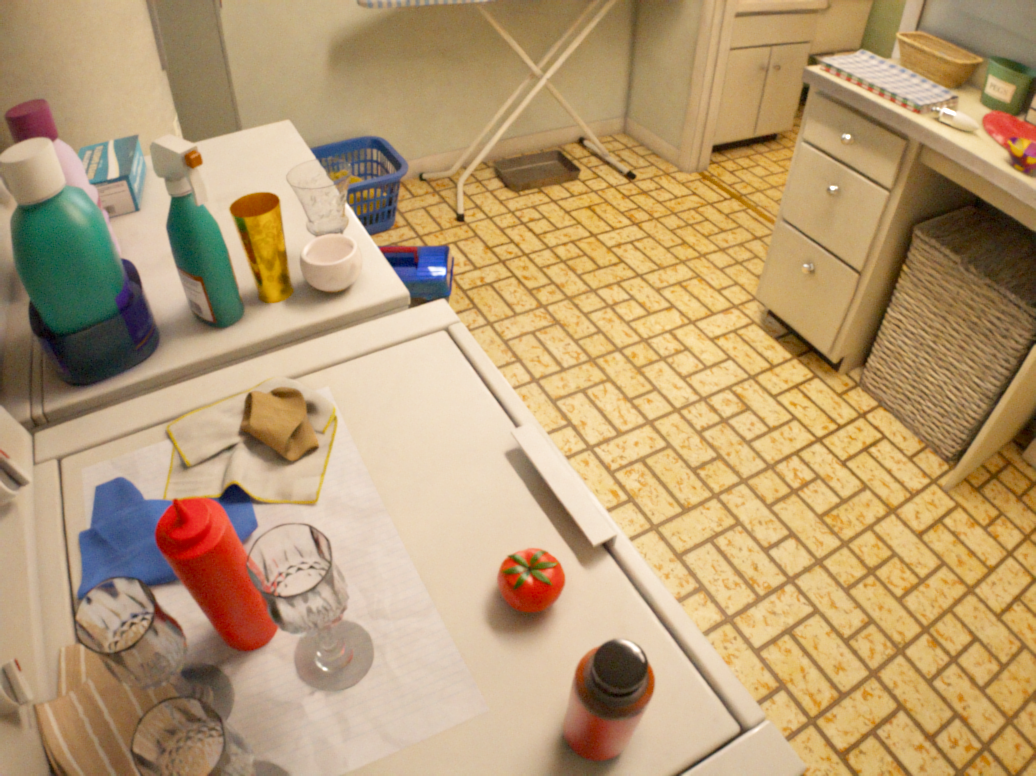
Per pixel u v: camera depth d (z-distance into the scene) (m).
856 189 1.772
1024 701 1.342
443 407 0.776
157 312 0.889
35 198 0.653
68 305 0.710
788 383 2.139
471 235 2.715
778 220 2.100
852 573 1.630
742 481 1.850
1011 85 1.564
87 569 0.596
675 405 2.059
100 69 1.154
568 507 0.655
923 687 1.393
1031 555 1.645
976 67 1.693
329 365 0.826
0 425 0.651
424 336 0.866
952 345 1.895
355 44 2.547
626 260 2.613
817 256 1.985
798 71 3.147
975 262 1.644
